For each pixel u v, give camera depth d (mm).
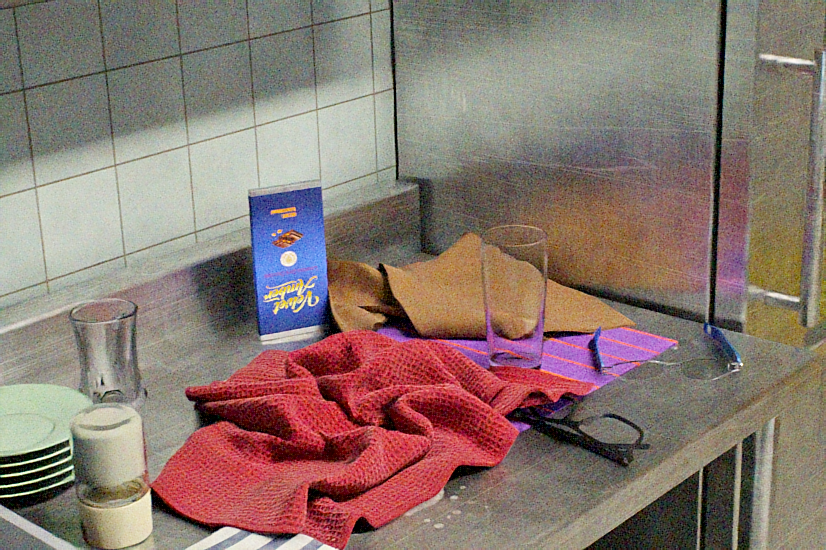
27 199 1496
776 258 1647
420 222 1903
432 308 1621
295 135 1762
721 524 1719
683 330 1619
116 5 1530
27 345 1465
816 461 1841
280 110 1735
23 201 1493
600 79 1657
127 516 1208
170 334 1603
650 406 1440
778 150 1599
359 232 1799
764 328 1660
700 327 1626
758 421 1467
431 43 1807
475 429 1354
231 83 1670
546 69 1703
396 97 1871
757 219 1595
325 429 1373
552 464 1332
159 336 1592
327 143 1805
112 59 1540
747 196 1576
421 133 1859
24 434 1323
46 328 1478
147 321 1575
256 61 1691
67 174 1527
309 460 1345
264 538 1207
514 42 1723
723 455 1690
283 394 1354
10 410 1368
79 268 1563
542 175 1750
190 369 1561
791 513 1817
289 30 1720
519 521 1237
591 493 1279
